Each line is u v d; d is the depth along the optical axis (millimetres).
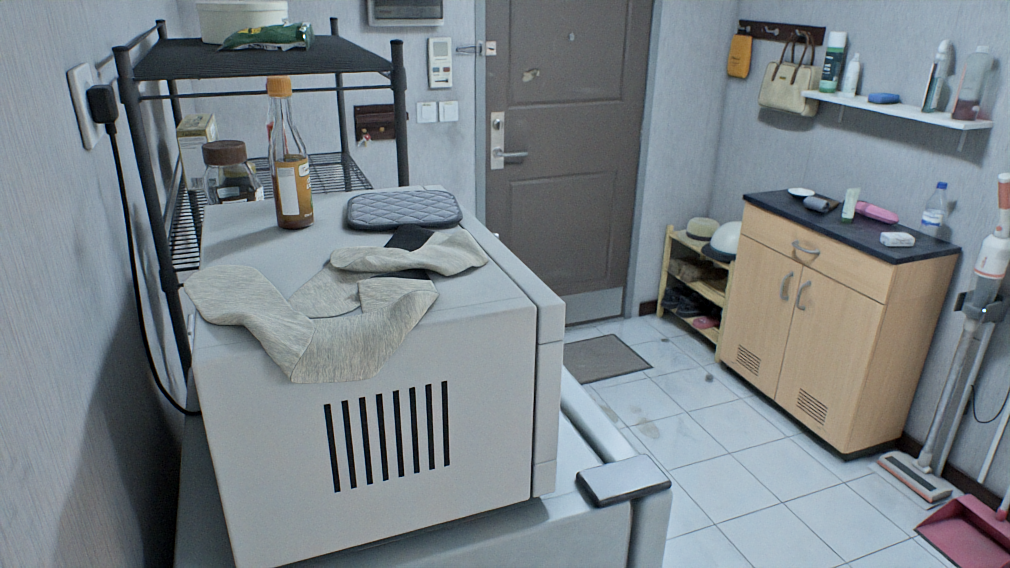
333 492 652
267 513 633
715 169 3569
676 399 3027
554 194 3276
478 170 3067
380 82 2763
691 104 3358
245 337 589
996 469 2351
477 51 2847
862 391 2472
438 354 633
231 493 610
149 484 802
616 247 3540
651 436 2779
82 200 689
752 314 2964
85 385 603
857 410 2508
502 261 760
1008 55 2122
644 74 3197
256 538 640
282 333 579
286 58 1103
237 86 2573
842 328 2501
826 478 2551
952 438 2459
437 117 2910
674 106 3327
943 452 2478
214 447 586
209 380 560
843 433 2566
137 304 863
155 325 1010
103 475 616
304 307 639
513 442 712
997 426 2327
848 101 2546
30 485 442
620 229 3504
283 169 803
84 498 551
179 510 752
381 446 651
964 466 2464
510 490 738
